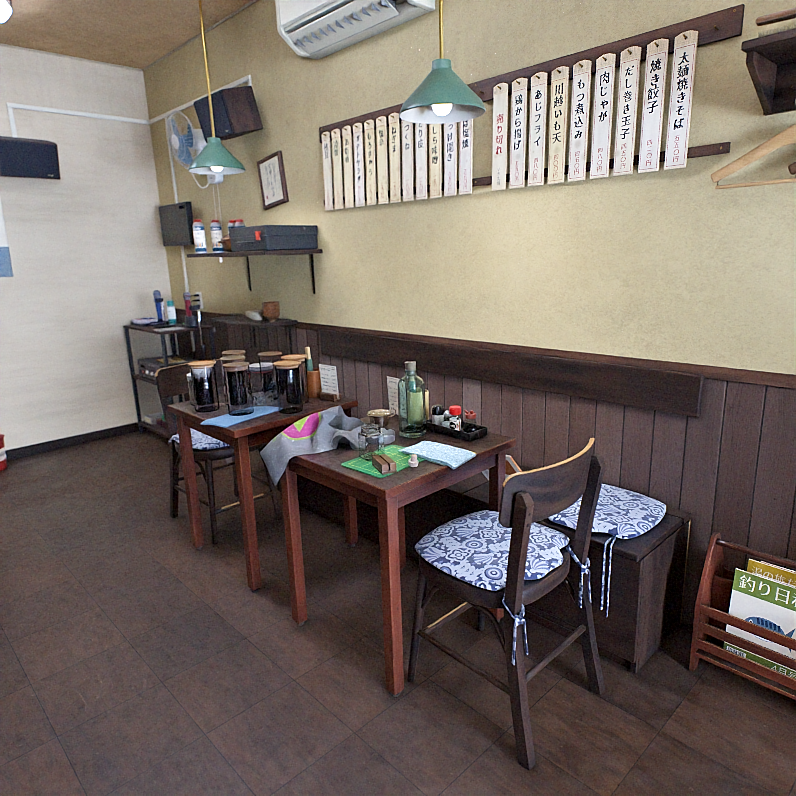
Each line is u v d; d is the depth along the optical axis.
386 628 1.749
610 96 1.913
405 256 2.750
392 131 2.629
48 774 1.578
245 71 3.394
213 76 3.649
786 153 1.625
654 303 1.960
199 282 4.315
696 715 1.699
